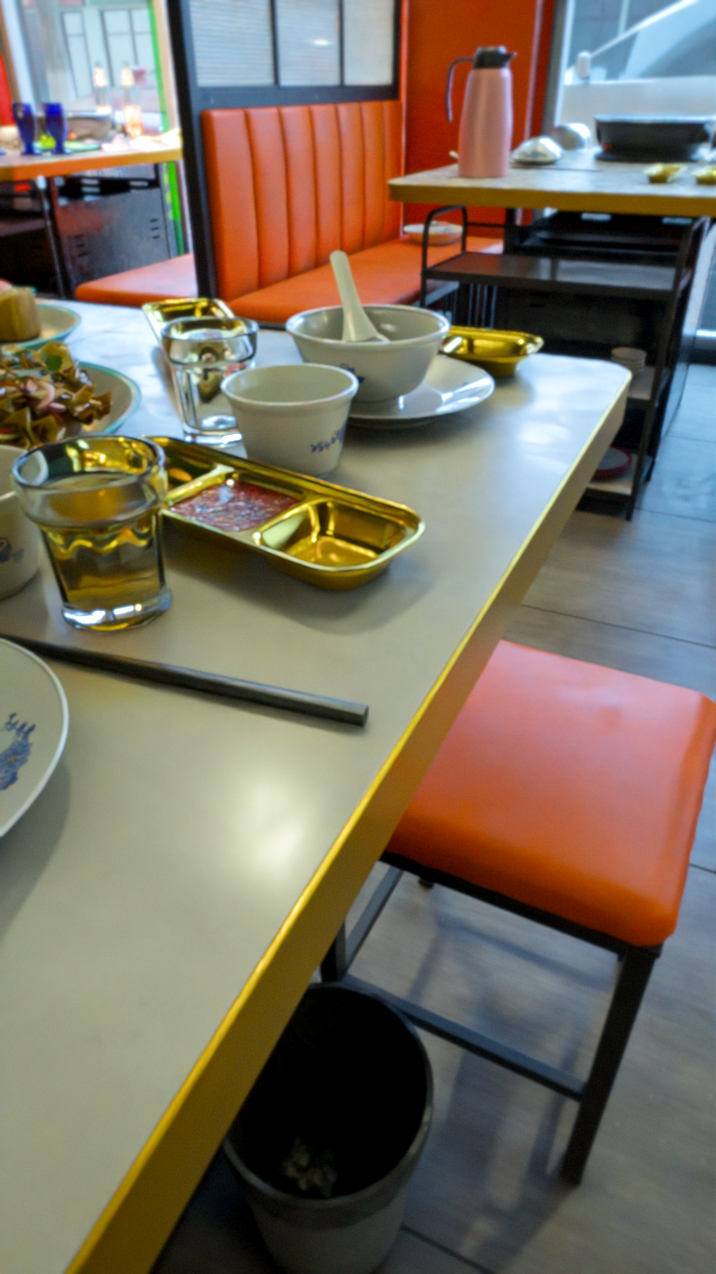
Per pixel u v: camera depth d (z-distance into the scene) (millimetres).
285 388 497
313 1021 789
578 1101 770
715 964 1049
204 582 383
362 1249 711
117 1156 178
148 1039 199
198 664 328
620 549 1981
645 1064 943
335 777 274
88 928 226
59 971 215
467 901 1132
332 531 417
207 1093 200
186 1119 192
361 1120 865
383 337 575
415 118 3046
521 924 1101
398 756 287
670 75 4492
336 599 369
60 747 259
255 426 449
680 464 2417
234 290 2294
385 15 2810
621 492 2088
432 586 378
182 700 309
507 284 1935
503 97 1908
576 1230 807
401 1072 768
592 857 637
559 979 1033
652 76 4527
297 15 2348
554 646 1643
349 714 292
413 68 2964
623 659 1604
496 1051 797
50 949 220
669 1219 815
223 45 2086
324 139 2529
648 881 619
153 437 481
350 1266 731
